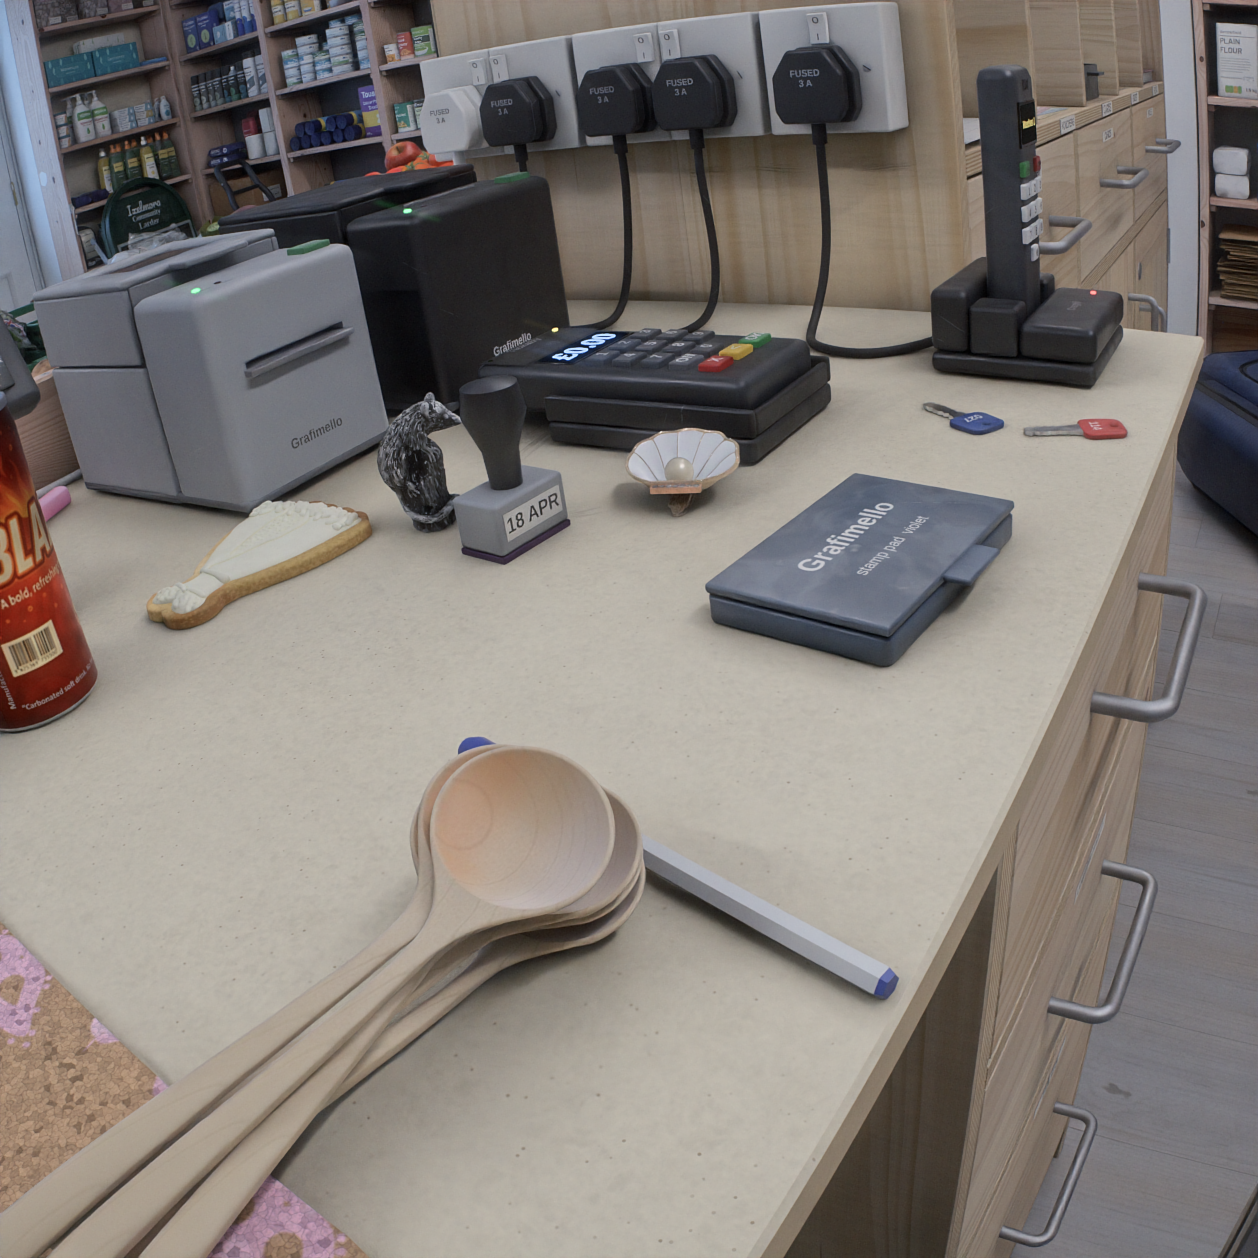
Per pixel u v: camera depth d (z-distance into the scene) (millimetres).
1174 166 2411
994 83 529
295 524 510
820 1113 213
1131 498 441
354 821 320
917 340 649
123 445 582
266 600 462
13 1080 234
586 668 380
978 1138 483
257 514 530
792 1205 196
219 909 291
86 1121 222
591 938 256
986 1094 468
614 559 451
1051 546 413
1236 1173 971
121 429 575
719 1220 194
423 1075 235
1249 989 1183
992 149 549
